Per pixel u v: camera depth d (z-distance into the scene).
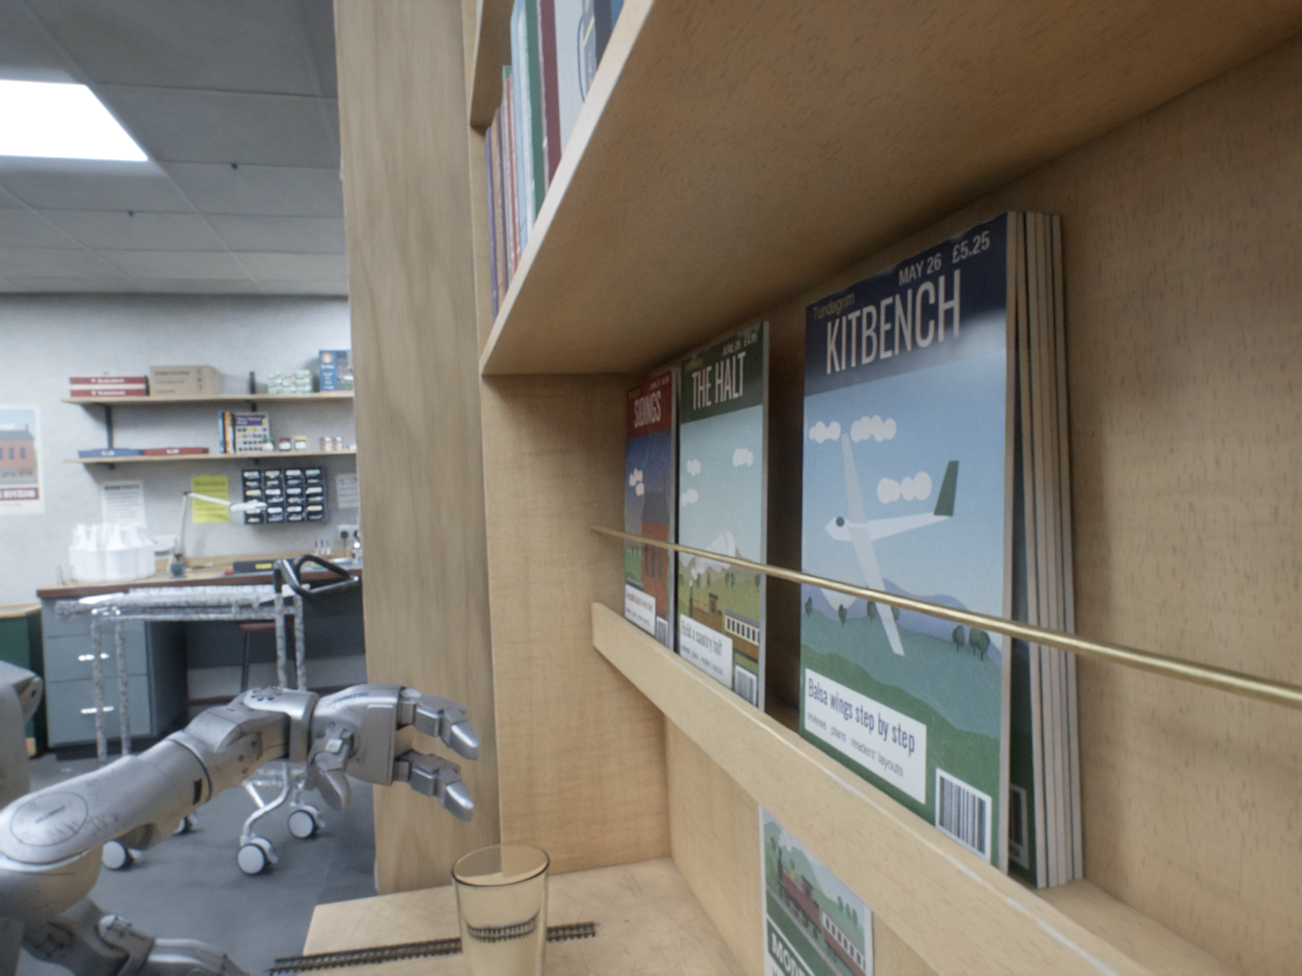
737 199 0.430
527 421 1.085
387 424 1.081
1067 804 0.394
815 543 0.564
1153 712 0.355
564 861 1.101
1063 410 0.392
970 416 0.404
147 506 4.967
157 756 0.663
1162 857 0.354
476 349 1.106
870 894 0.410
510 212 0.789
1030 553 0.387
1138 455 0.356
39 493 4.833
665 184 0.403
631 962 0.891
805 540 0.579
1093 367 0.378
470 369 1.105
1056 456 0.391
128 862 3.077
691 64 0.287
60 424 4.856
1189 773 0.339
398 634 1.086
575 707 1.103
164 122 2.708
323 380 5.094
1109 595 0.375
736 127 0.340
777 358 0.713
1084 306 0.381
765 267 0.574
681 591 0.824
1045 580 0.387
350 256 1.068
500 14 0.815
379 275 1.077
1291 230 0.290
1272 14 0.270
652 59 0.282
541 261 0.534
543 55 0.556
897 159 0.383
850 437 0.519
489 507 1.075
